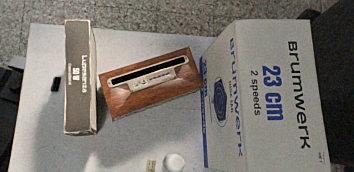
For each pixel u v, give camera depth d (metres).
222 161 0.696
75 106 0.650
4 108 1.326
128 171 0.815
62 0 1.656
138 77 0.769
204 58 0.847
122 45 0.881
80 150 0.806
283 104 0.605
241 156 0.588
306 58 0.633
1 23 1.582
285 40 0.634
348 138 1.131
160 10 1.738
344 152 1.193
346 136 1.136
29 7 1.620
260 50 0.620
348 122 1.089
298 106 0.609
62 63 0.844
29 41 0.842
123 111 0.748
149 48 0.893
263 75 0.610
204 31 1.757
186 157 0.847
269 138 0.585
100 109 0.835
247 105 0.591
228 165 0.658
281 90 0.610
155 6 1.738
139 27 1.696
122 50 0.878
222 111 0.692
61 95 0.826
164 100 0.786
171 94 0.776
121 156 0.820
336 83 1.126
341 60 1.145
